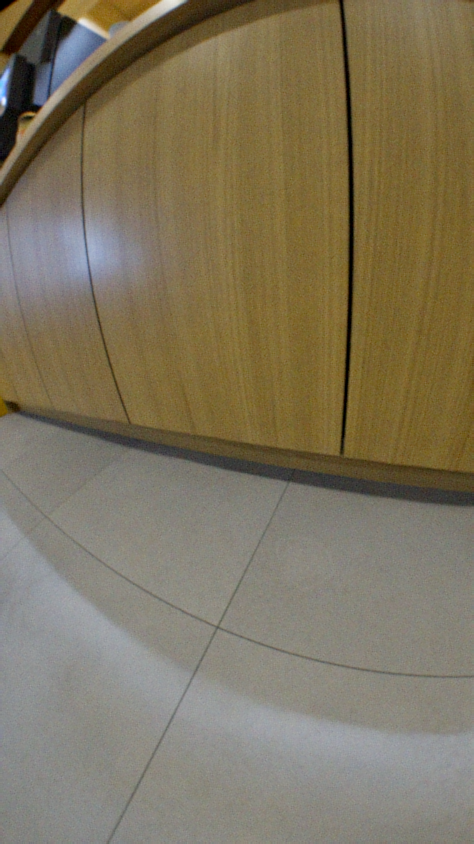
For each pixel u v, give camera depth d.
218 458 0.514
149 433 0.560
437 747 0.102
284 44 0.084
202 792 0.070
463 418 0.271
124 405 0.431
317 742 0.122
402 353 0.255
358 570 0.290
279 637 0.218
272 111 0.142
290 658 0.197
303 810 0.064
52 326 0.385
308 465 0.467
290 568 0.296
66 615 0.191
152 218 0.233
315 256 0.227
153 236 0.247
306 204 0.199
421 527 0.344
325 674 0.182
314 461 0.457
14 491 0.370
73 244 0.271
